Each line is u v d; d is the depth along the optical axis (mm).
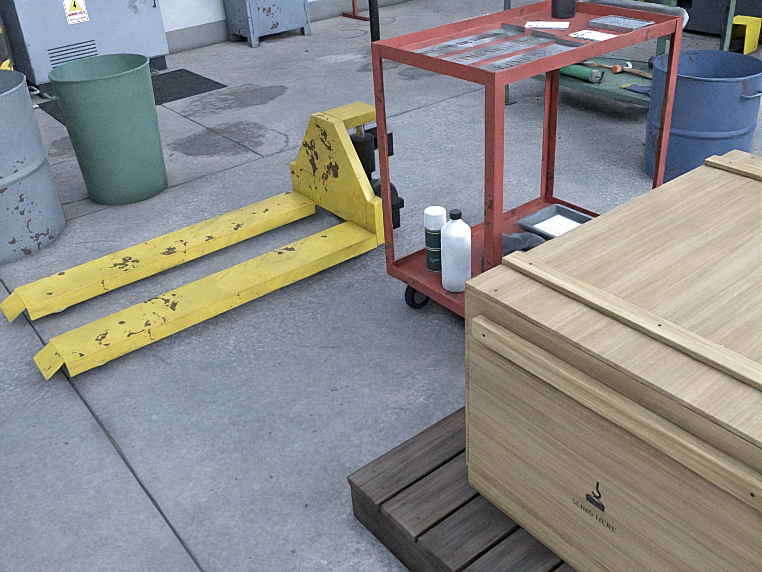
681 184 1570
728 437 954
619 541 1207
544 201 2647
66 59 4656
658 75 2889
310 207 2883
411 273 2284
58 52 4609
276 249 2566
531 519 1398
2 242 2751
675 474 1053
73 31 4618
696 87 2765
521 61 1806
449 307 2106
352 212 2688
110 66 3239
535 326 1180
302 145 2800
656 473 1083
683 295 1208
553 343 1160
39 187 2828
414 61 1837
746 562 1004
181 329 2262
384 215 2193
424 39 2041
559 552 1364
